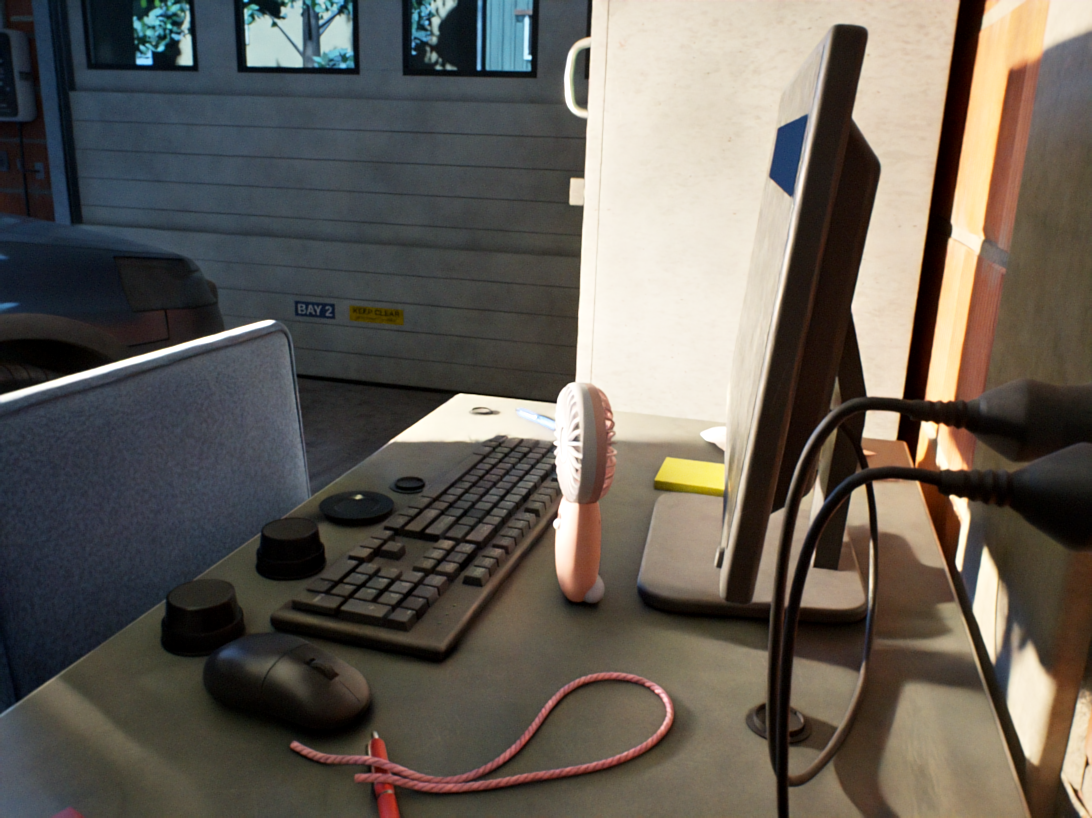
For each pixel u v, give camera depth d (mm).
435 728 566
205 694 592
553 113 3694
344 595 680
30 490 704
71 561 738
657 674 632
